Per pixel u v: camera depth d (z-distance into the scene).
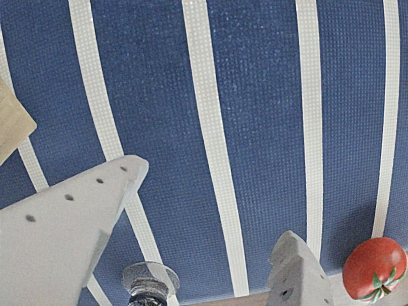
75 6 0.142
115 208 0.054
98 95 0.165
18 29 0.143
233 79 0.165
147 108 0.170
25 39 0.147
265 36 0.155
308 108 0.174
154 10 0.146
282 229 0.212
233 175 0.191
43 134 0.174
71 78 0.160
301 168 0.191
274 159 0.188
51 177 0.187
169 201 0.198
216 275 0.229
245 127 0.178
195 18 0.149
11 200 0.195
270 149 0.185
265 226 0.210
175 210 0.201
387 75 0.165
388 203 0.209
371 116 0.177
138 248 0.215
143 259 0.220
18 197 0.194
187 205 0.200
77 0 0.140
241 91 0.168
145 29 0.151
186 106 0.171
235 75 0.164
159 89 0.166
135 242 0.213
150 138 0.178
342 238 0.220
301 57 0.160
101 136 0.176
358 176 0.197
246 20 0.151
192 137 0.179
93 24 0.147
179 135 0.178
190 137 0.179
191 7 0.147
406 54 0.158
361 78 0.166
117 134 0.176
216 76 0.164
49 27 0.145
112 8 0.144
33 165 0.183
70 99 0.165
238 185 0.195
